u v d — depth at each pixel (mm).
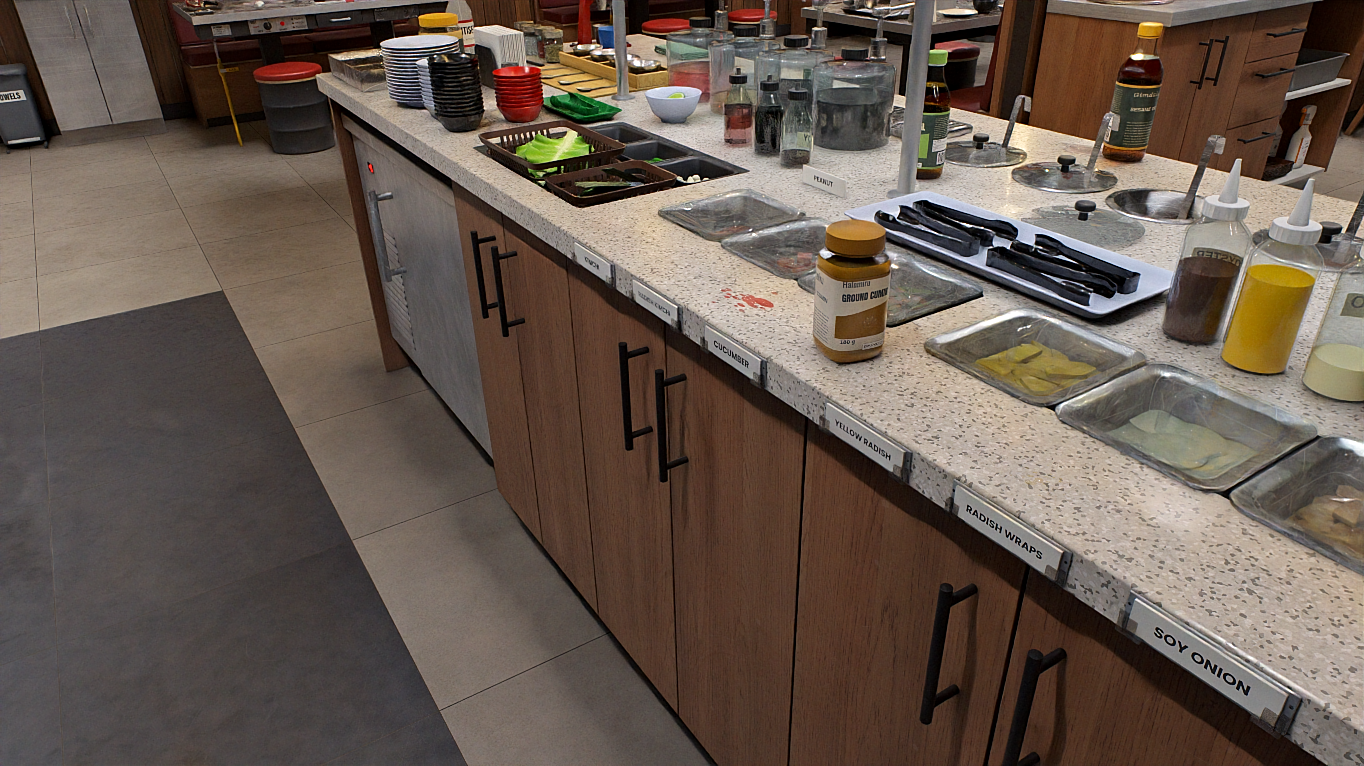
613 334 1332
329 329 3153
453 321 2146
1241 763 640
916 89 1328
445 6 5438
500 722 1676
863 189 1454
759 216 1420
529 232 1498
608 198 1443
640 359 1279
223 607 1960
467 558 2080
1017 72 3522
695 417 1188
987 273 1113
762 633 1202
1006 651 813
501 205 1516
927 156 1464
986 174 1507
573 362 1497
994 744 863
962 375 922
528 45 2559
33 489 2362
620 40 2005
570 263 1391
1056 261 1123
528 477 1896
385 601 1964
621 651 1821
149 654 1846
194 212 4306
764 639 1202
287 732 1669
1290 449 786
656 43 2716
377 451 2477
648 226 1329
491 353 1868
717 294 1112
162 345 3077
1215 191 1402
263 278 3572
